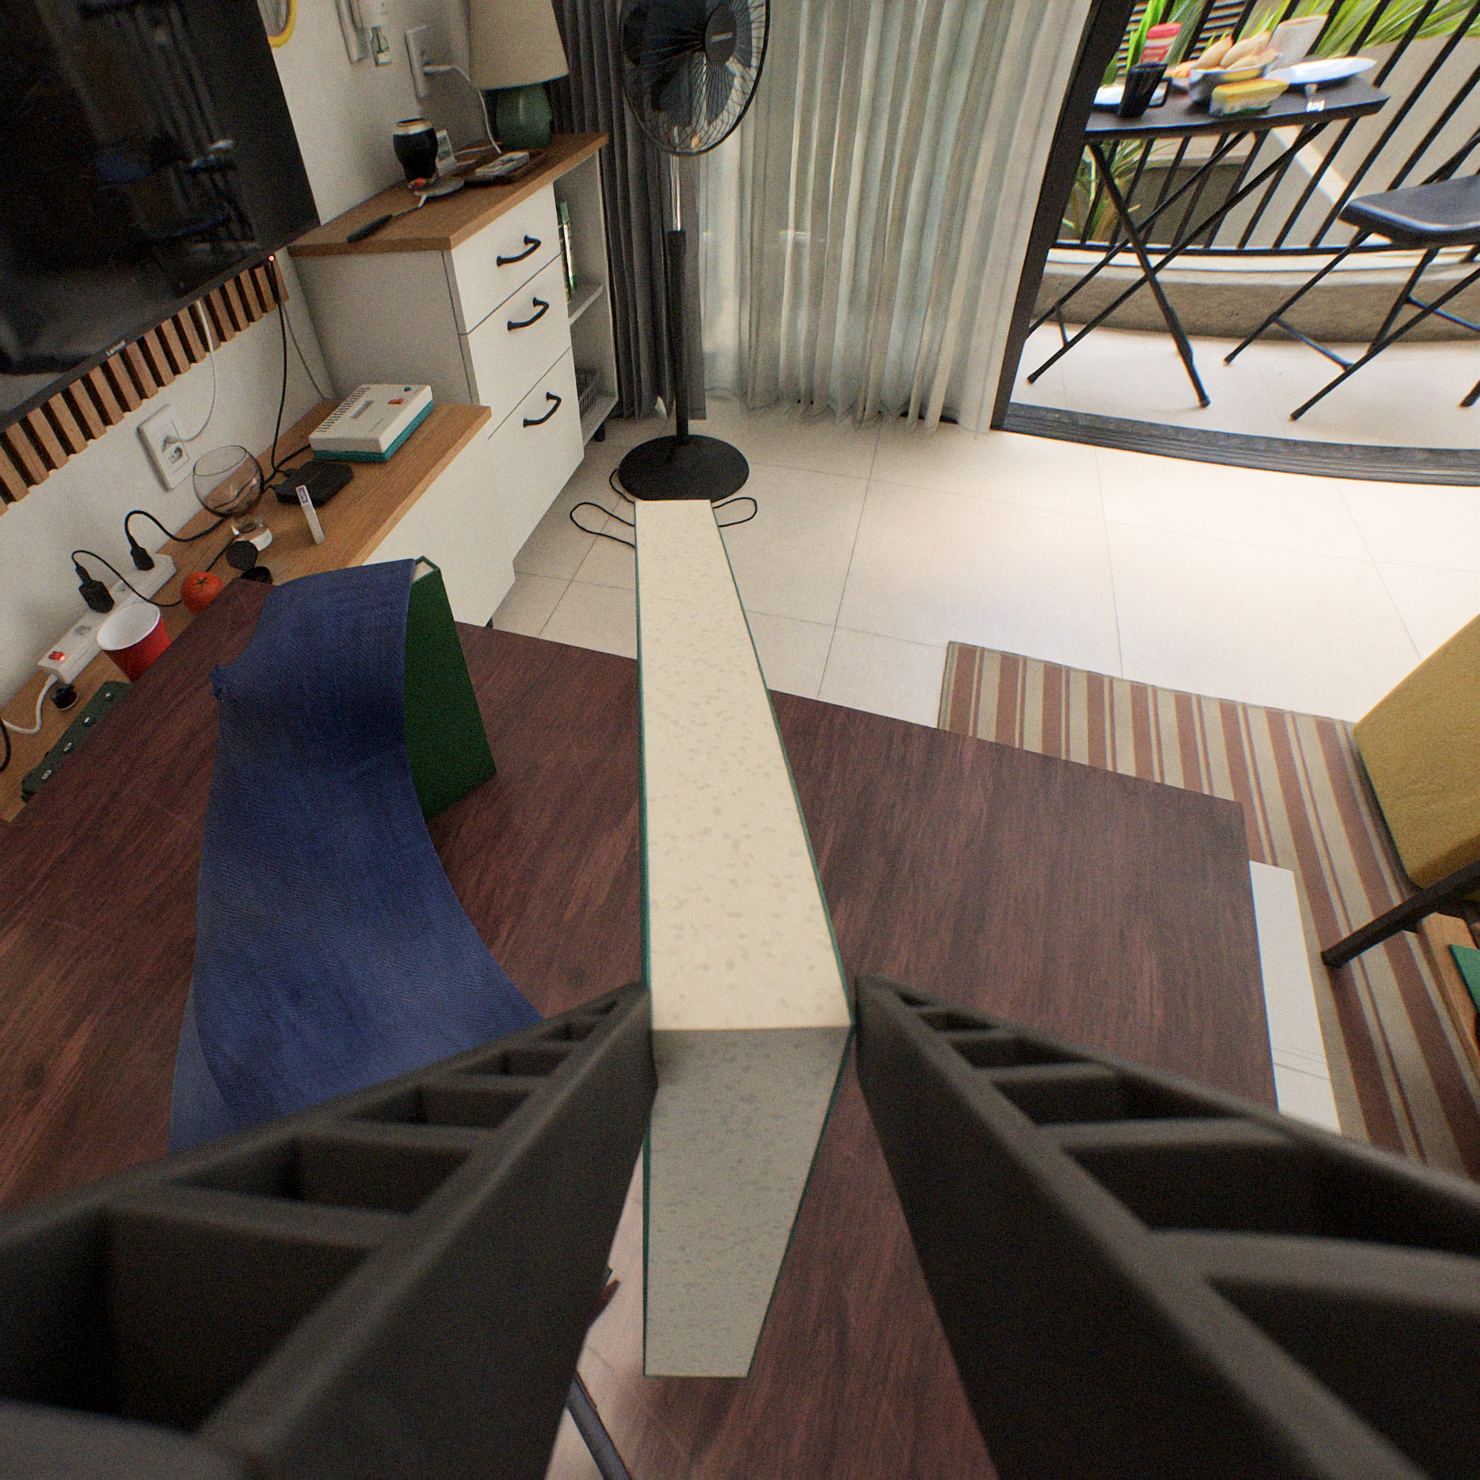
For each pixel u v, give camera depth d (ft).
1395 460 6.306
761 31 5.101
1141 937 1.597
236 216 3.461
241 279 4.184
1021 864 1.750
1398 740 4.058
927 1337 1.204
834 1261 1.298
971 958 1.626
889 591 5.848
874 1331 1.220
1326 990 3.592
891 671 5.336
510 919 1.819
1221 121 5.529
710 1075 0.356
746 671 0.587
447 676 1.781
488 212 4.427
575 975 1.715
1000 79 4.889
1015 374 6.738
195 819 2.105
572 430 6.422
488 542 5.269
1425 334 7.518
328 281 4.639
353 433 4.410
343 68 4.520
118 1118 1.591
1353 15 7.670
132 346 3.665
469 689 1.850
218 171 3.295
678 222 5.467
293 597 1.585
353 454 4.469
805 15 5.260
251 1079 1.413
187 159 3.134
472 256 4.445
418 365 4.905
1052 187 5.587
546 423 5.939
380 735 1.633
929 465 6.879
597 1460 1.129
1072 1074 0.173
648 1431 1.168
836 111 5.498
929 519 6.367
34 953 1.880
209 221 3.331
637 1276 1.323
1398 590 5.319
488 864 1.919
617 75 5.486
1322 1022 3.501
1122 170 9.230
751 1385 1.193
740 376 7.256
